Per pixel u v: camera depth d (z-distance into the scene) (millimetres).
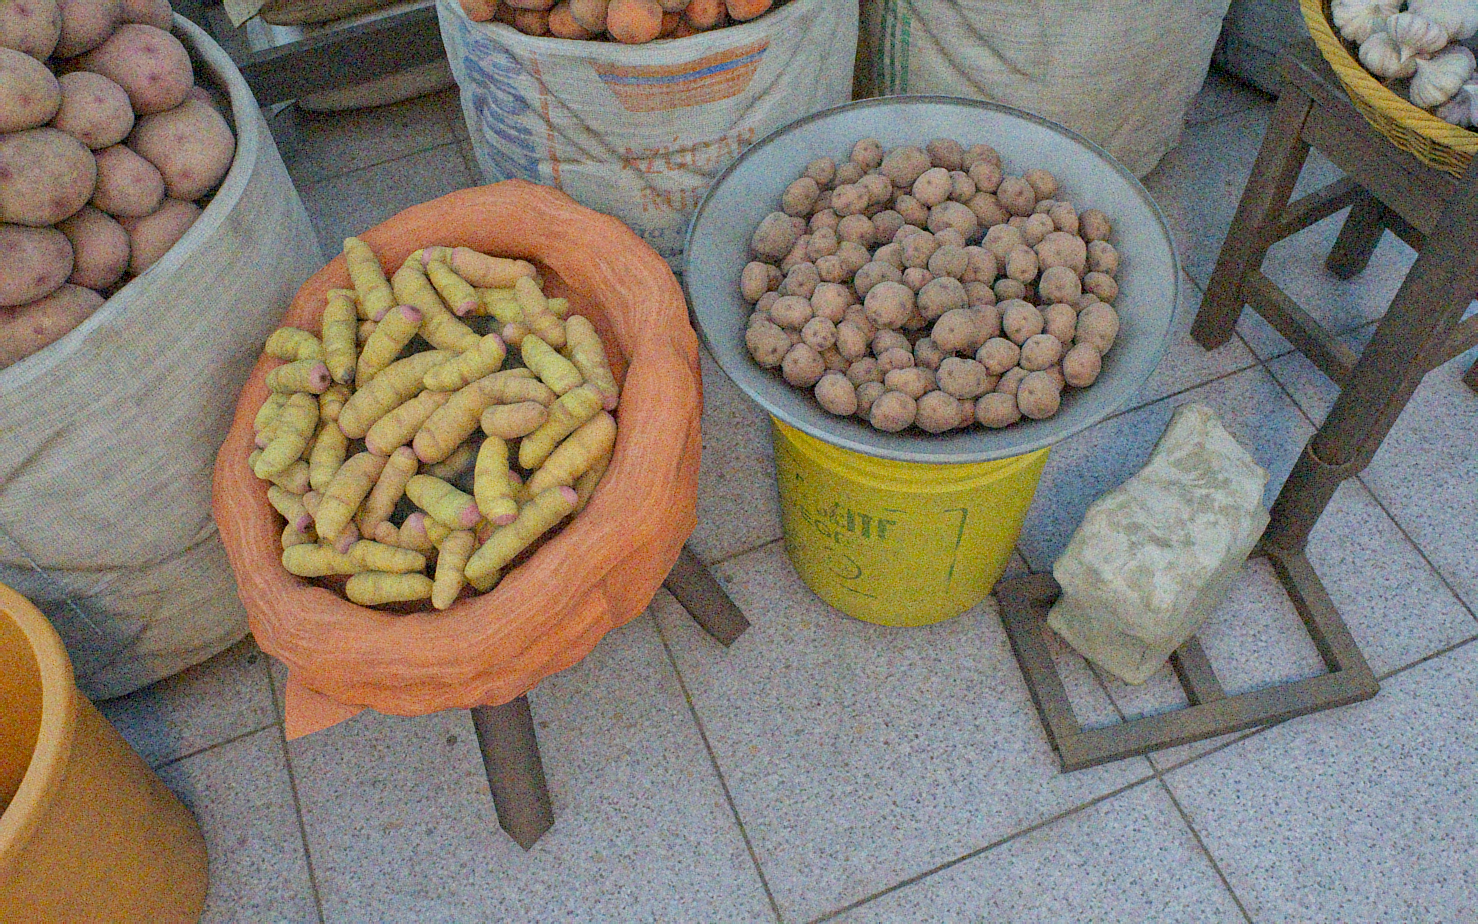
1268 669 1329
